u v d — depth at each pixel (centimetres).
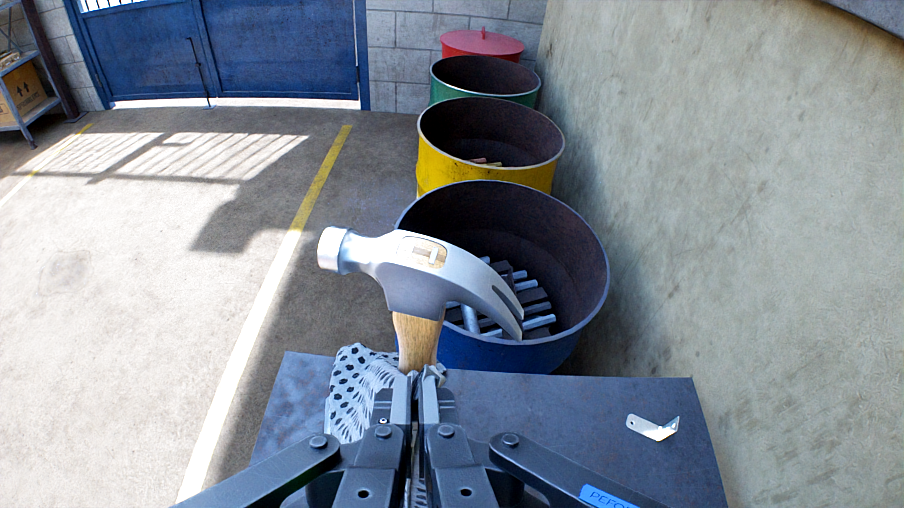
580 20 127.8
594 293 76.1
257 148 196.9
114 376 100.5
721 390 49.6
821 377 32.3
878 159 26.8
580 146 125.6
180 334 114.6
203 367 107.4
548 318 88.8
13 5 167.0
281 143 201.5
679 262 65.7
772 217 43.3
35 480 72.0
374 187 176.6
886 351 24.4
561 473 8.6
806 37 35.3
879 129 26.3
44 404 88.7
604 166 104.6
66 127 217.5
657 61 75.5
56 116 231.8
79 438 84.5
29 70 192.0
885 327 25.0
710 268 56.5
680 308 63.9
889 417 22.3
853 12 25.3
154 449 87.3
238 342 114.8
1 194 161.1
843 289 31.0
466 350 64.5
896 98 23.7
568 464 8.9
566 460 9.1
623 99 93.2
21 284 119.8
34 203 156.8
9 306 111.4
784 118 40.9
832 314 32.2
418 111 230.8
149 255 138.0
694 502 36.5
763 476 37.3
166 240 144.6
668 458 40.7
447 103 122.8
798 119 38.3
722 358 50.7
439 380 15.1
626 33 90.7
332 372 44.4
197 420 95.4
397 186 178.0
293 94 228.2
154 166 182.6
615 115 98.1
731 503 41.5
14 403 86.0
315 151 196.8
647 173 80.0
